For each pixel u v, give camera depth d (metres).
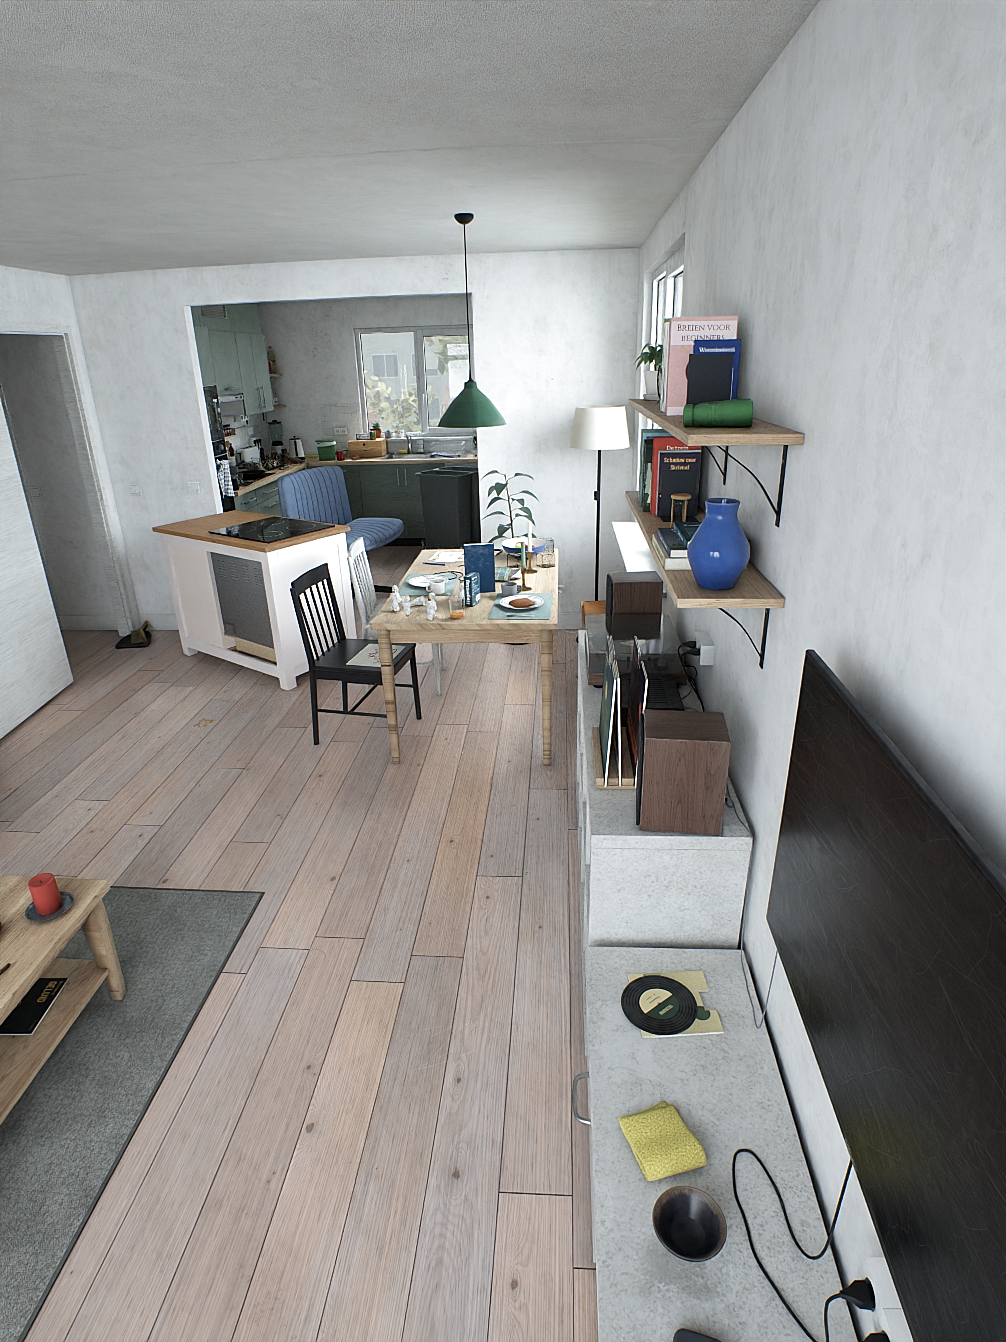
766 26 1.416
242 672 4.818
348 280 4.616
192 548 4.681
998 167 0.778
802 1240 1.220
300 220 3.289
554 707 4.225
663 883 1.844
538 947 2.505
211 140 2.059
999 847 0.792
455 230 3.692
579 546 5.193
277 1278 1.580
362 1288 1.561
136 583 5.520
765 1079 1.511
